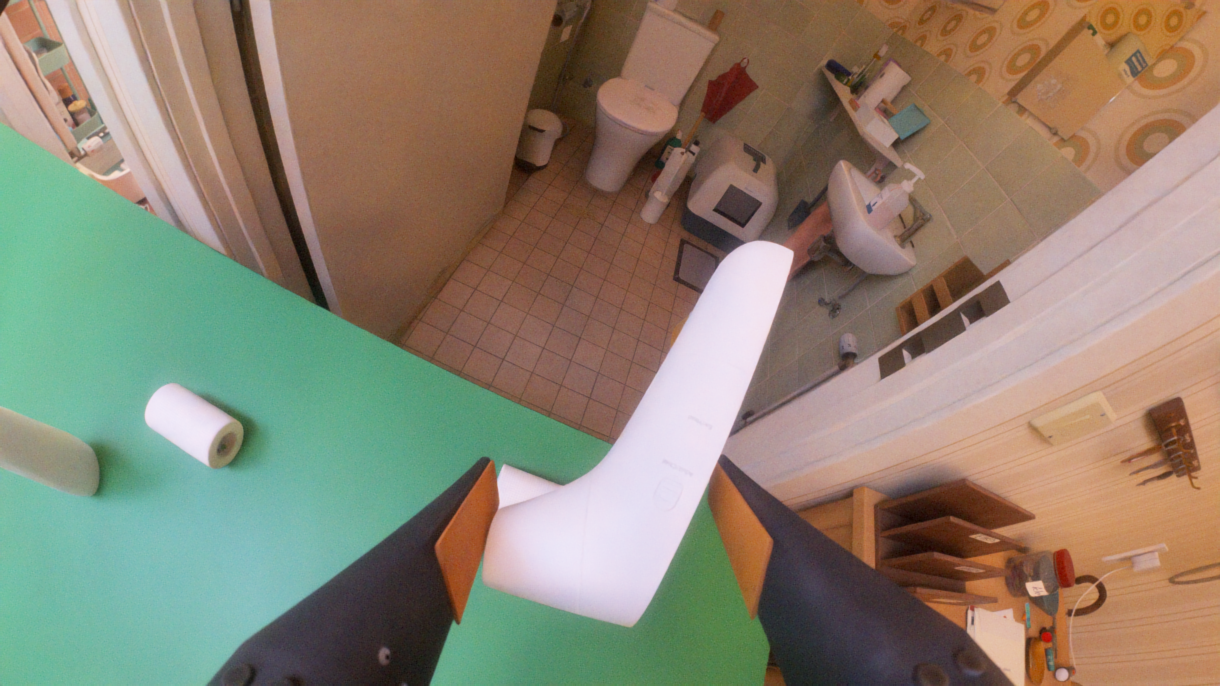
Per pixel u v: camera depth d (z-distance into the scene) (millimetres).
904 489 473
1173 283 138
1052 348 224
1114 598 651
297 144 415
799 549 65
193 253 300
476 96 810
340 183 549
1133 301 165
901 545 430
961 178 769
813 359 1148
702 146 2063
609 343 1445
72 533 155
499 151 1143
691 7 1480
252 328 301
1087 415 249
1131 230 165
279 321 315
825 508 525
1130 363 198
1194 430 208
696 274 1798
